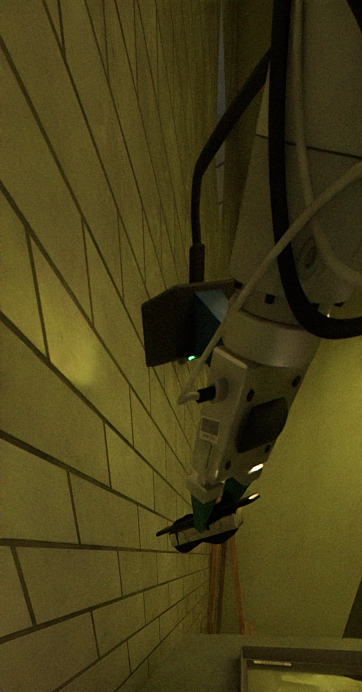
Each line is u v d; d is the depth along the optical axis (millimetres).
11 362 211
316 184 108
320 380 2039
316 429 2170
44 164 222
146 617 597
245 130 1122
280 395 189
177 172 508
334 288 131
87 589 351
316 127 99
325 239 113
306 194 108
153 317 190
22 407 225
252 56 957
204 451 209
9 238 199
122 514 428
